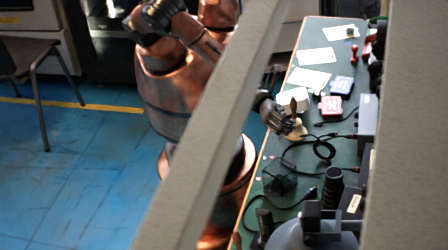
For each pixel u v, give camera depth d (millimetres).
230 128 374
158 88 2040
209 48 1597
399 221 307
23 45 3386
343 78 2383
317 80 2419
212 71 2007
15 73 3152
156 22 1555
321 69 2475
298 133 2157
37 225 2937
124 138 3389
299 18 3350
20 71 3152
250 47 433
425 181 326
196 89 2016
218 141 359
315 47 2603
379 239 299
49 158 3324
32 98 3796
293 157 2096
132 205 2985
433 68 404
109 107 3626
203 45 1590
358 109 2256
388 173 334
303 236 825
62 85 3868
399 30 445
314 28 2723
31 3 3462
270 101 1585
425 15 458
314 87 2385
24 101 3780
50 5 3440
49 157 3331
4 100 3817
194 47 1592
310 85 2398
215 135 364
